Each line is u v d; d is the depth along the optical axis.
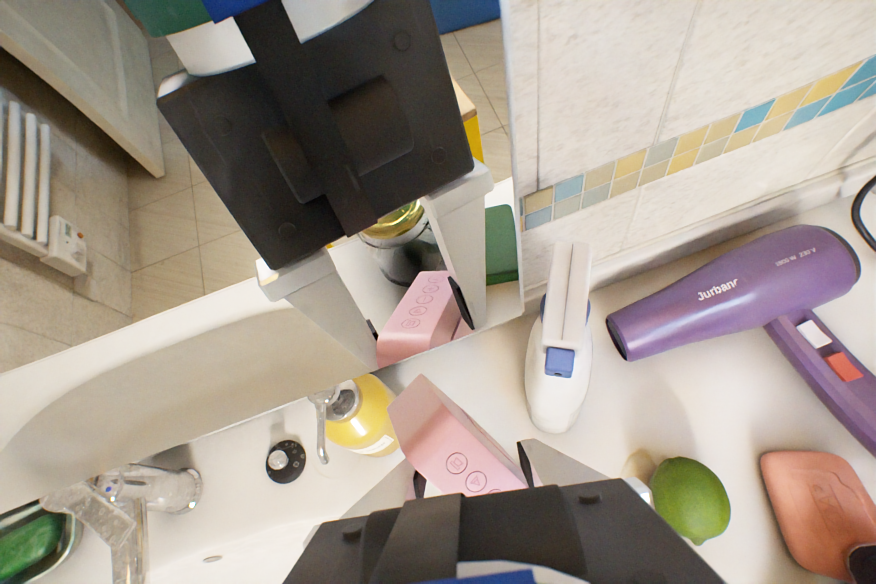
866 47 0.368
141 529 0.475
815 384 0.462
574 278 0.299
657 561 0.096
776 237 0.478
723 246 0.564
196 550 0.544
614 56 0.295
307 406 0.586
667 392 0.512
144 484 0.490
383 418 0.462
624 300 0.561
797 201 0.527
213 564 0.605
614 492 0.131
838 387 0.450
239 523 0.546
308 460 0.559
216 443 0.590
